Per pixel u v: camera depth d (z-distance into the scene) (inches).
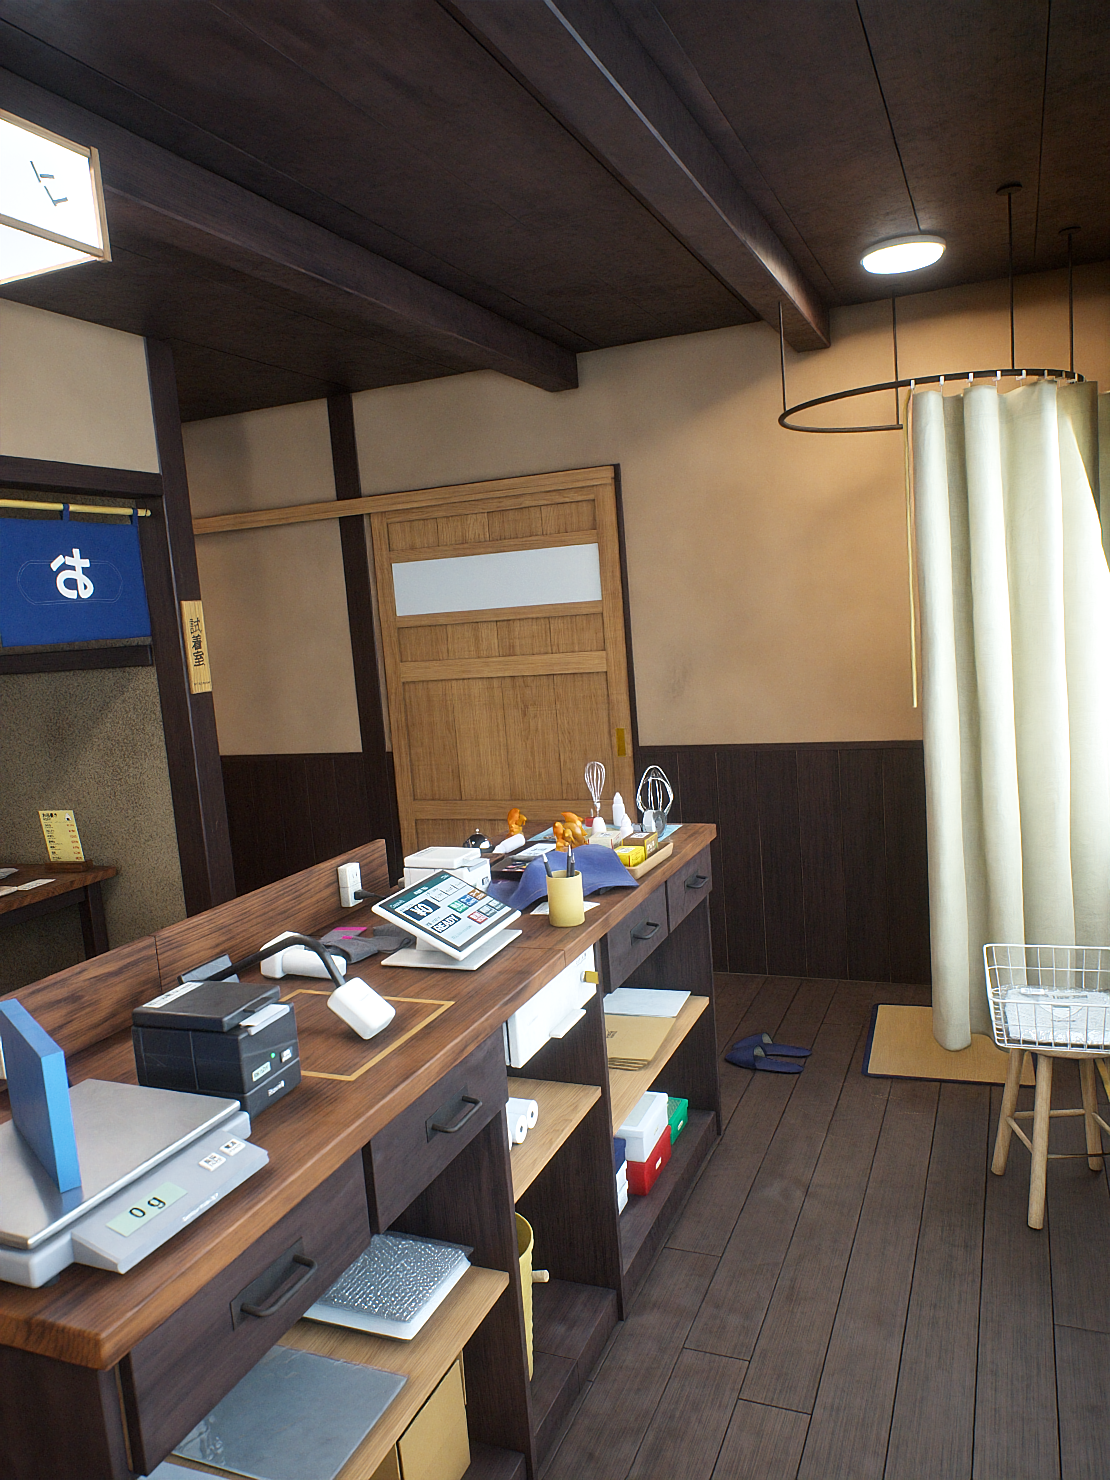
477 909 78.33
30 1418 40.59
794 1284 92.00
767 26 73.32
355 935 83.10
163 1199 43.99
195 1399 42.24
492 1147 69.54
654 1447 75.46
